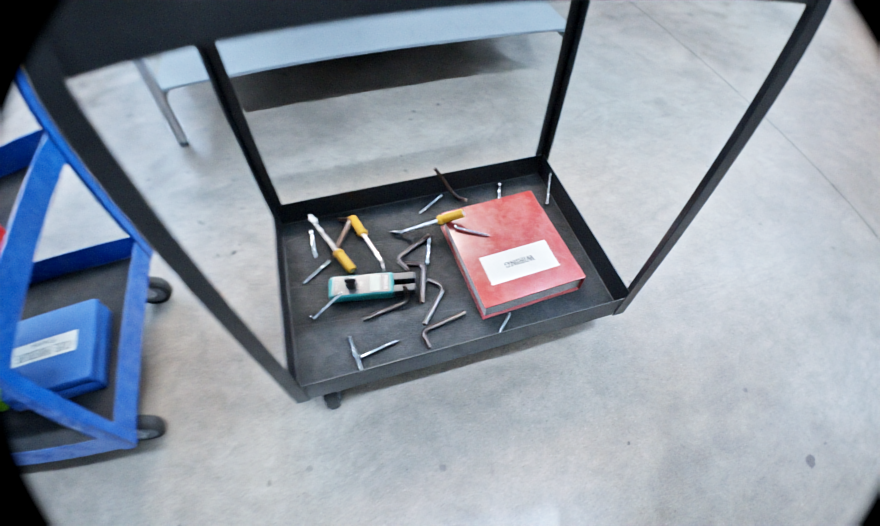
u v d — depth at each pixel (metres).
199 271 0.442
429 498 0.860
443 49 1.872
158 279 1.039
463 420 0.955
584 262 1.055
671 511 0.850
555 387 1.005
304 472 0.878
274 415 0.944
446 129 1.542
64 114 0.262
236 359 1.016
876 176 1.533
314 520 0.825
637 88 1.755
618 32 2.053
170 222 1.257
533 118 1.597
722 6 2.392
